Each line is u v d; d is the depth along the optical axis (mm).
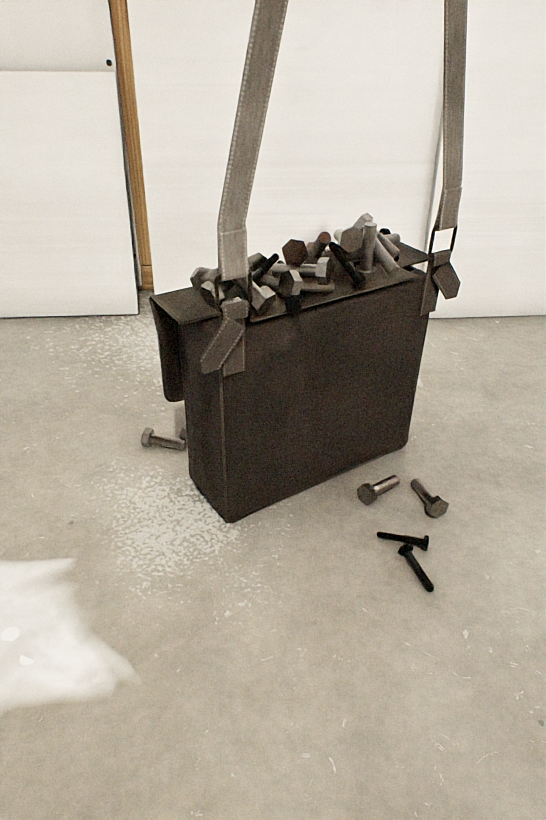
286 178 739
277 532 503
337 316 450
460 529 509
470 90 697
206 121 701
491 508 530
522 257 802
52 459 577
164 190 734
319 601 447
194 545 490
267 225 765
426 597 451
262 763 353
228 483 480
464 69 392
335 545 492
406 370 529
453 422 636
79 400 661
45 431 614
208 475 492
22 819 327
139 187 816
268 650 413
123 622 430
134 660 406
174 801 336
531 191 760
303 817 330
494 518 520
